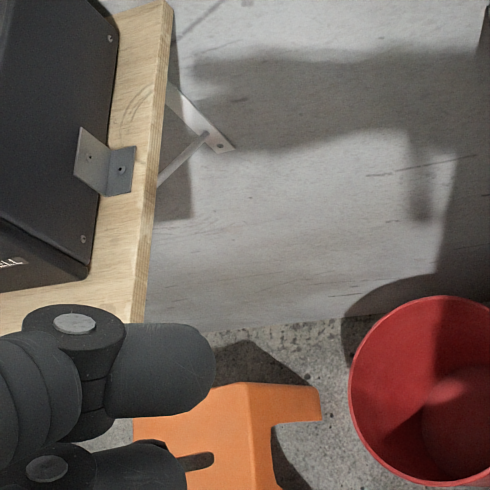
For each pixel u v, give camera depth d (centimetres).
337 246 112.7
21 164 52.2
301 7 66.3
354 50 71.3
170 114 82.5
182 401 15.6
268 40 70.5
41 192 53.6
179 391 15.5
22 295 60.4
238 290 131.6
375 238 109.5
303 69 74.2
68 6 59.5
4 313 60.5
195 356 15.7
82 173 57.7
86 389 14.7
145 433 126.6
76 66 59.3
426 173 91.8
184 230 109.8
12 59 52.9
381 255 115.0
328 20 67.7
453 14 66.3
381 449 107.5
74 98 58.5
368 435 107.2
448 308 109.5
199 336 16.1
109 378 15.0
